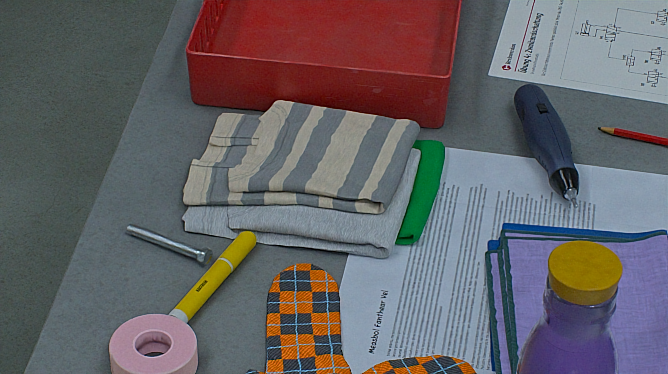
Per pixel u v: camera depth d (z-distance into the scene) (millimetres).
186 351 1216
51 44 2884
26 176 2579
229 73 1479
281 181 1371
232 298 1301
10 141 2652
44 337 1260
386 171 1378
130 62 2843
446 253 1351
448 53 1584
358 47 1589
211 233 1360
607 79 1561
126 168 1434
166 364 1205
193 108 1508
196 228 1361
